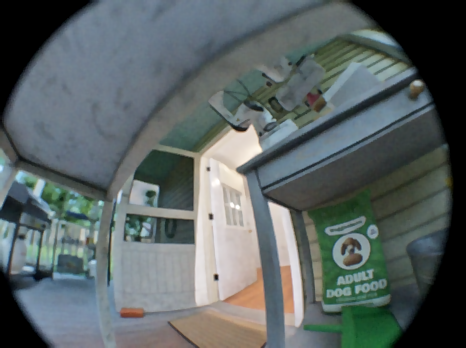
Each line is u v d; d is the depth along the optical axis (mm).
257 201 356
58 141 135
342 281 304
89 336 233
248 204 3772
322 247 432
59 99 76
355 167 255
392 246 262
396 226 268
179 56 97
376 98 124
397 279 184
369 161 224
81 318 336
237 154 2134
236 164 2391
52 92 61
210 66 95
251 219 3566
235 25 67
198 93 124
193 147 2162
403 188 263
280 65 231
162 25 58
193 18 57
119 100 128
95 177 279
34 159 132
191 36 76
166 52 89
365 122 160
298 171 289
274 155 346
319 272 525
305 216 693
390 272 227
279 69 241
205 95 127
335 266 353
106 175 283
